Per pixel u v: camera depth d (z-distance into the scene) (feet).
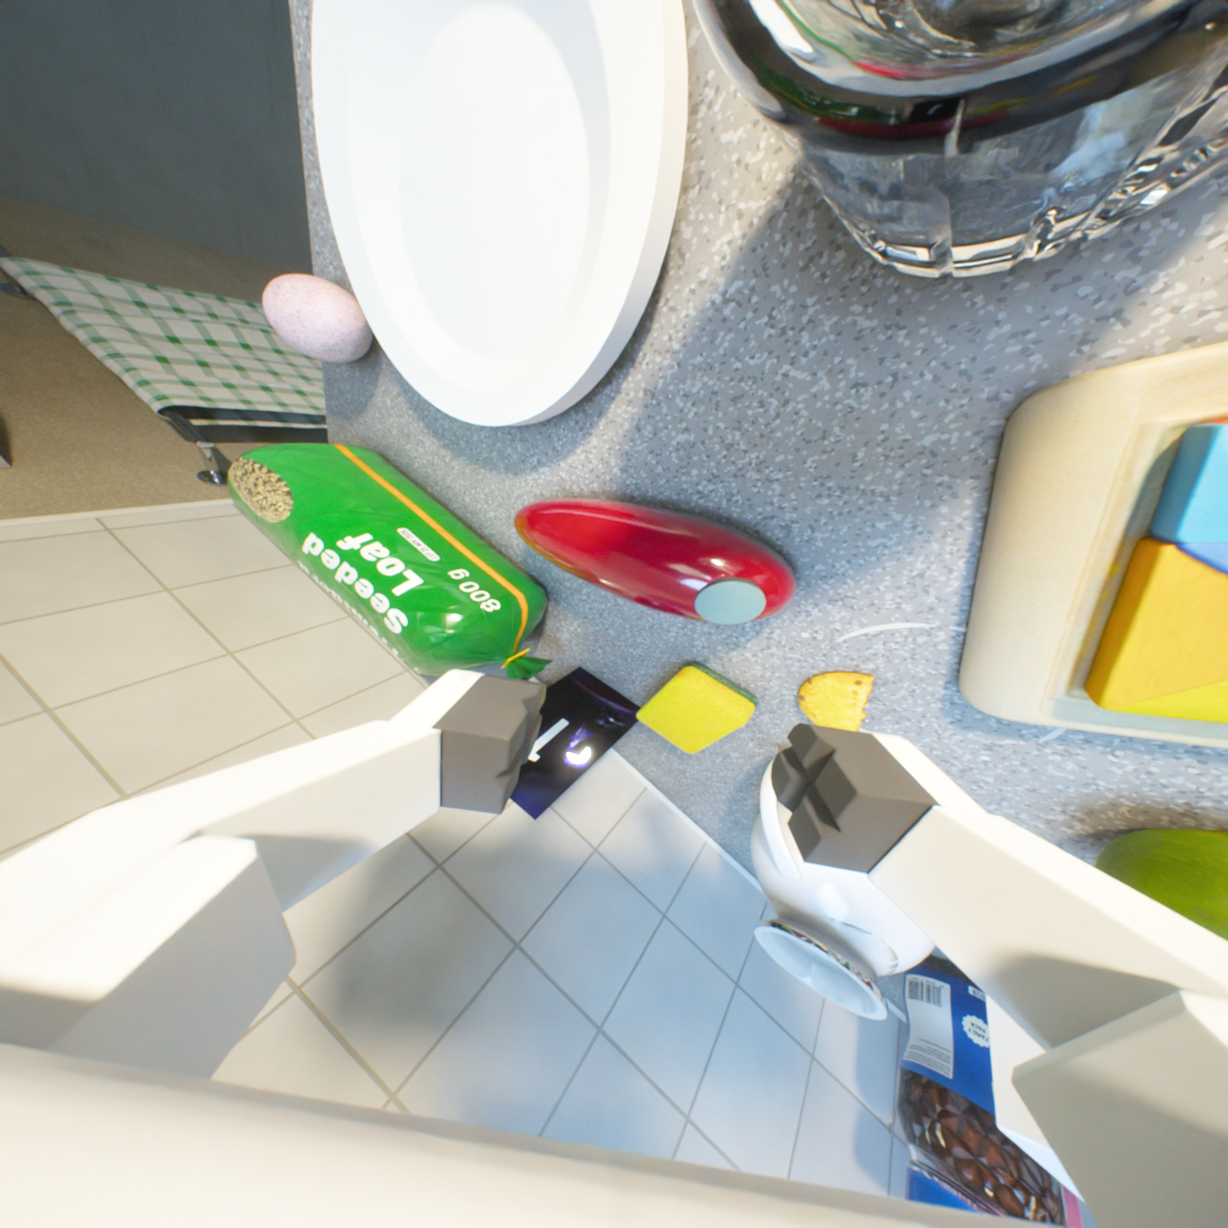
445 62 0.521
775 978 1.215
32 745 0.836
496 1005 0.905
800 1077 1.082
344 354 0.913
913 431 0.496
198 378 1.385
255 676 1.097
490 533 1.140
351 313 0.834
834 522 0.606
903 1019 1.313
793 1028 1.150
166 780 0.893
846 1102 1.094
